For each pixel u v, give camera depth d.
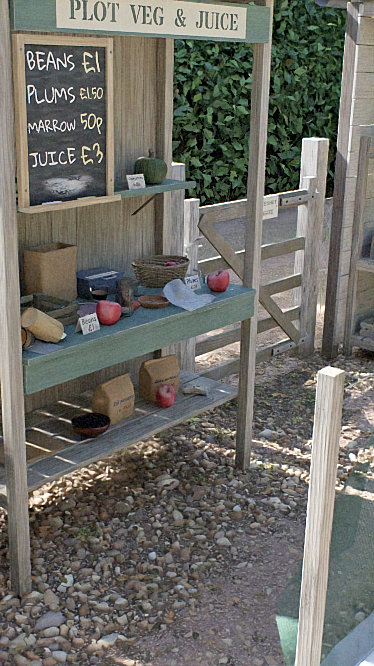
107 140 2.637
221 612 2.766
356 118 4.749
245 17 3.025
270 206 4.479
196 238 4.054
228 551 3.125
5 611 2.729
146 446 3.982
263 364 5.078
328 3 4.613
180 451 3.932
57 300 2.997
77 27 2.452
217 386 3.713
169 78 3.545
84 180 2.610
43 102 2.423
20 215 3.163
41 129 2.439
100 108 2.596
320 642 2.019
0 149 2.367
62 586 2.895
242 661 2.538
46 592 2.848
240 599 2.840
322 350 5.207
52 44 2.391
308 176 4.769
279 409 4.411
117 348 2.899
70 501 3.445
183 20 2.784
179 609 2.793
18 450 2.669
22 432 2.665
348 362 5.085
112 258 3.591
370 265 4.970
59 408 3.438
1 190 2.402
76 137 2.547
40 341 2.750
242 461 3.721
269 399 4.536
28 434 3.167
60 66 2.442
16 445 2.658
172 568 3.007
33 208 2.425
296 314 4.939
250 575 2.976
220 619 2.737
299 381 4.806
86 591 2.891
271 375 4.888
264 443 4.033
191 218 3.993
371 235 5.192
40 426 3.266
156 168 3.423
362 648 2.503
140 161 3.432
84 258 3.465
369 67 4.738
